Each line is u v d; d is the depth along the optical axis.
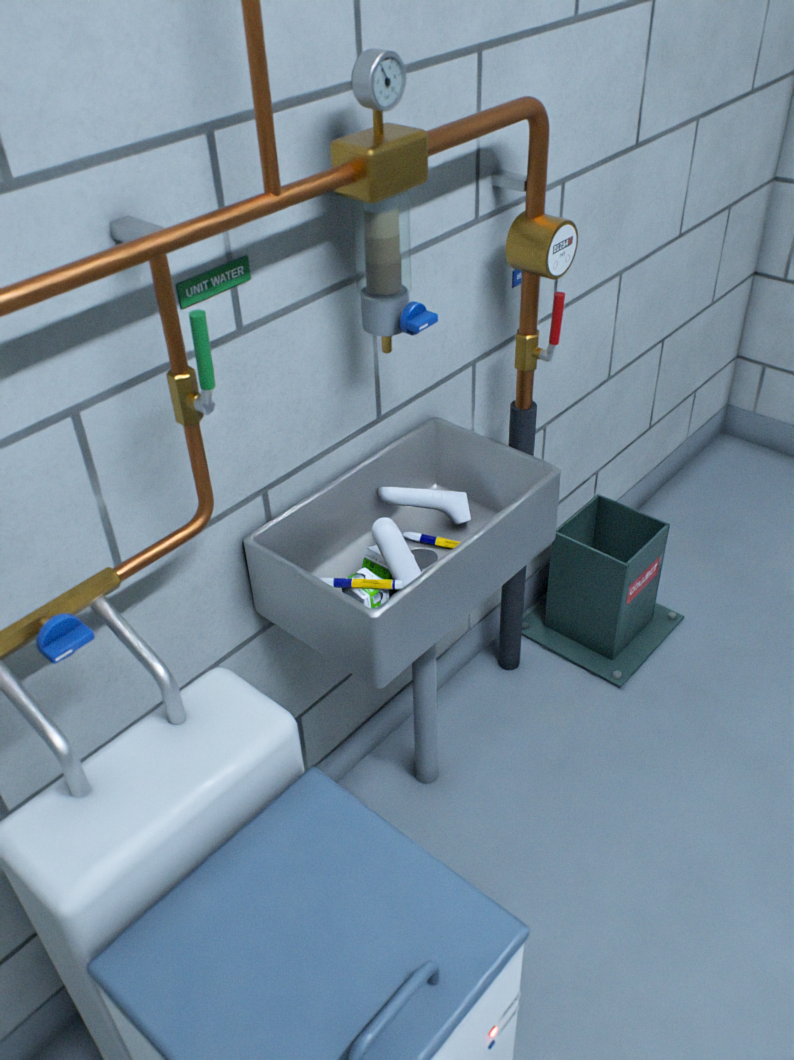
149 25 0.847
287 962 0.853
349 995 0.827
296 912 0.891
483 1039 0.897
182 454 1.084
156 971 0.851
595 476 2.015
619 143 1.547
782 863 1.510
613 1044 1.300
